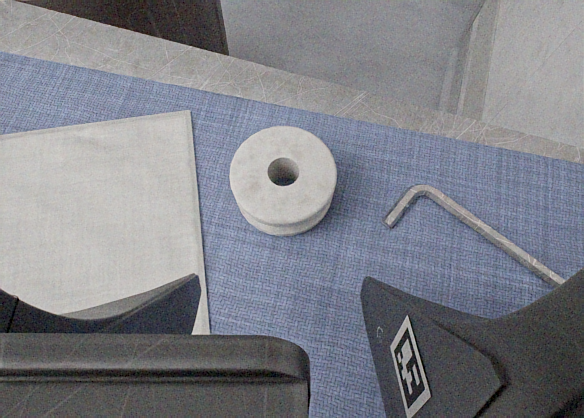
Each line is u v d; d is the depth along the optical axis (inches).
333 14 55.82
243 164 7.54
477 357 2.74
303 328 7.55
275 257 8.00
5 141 8.67
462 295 7.83
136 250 7.92
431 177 8.68
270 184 7.41
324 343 7.46
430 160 8.82
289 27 54.84
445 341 3.23
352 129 9.04
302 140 7.74
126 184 8.39
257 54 53.16
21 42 9.73
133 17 26.80
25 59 9.47
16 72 9.34
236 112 9.12
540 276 7.85
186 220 8.16
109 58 9.63
